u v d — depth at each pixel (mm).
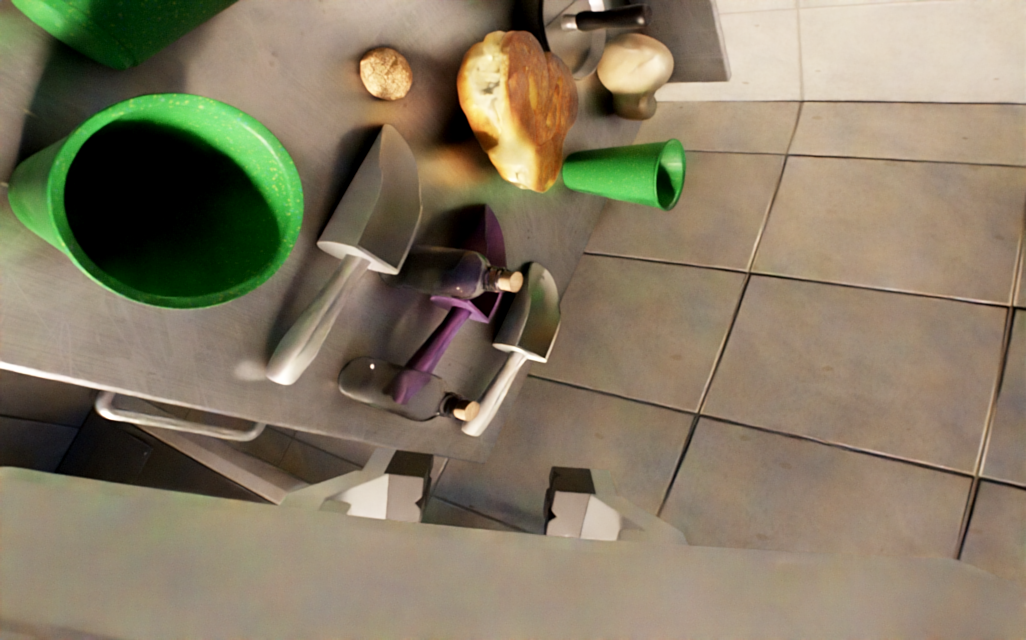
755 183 678
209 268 211
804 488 515
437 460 689
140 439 945
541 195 553
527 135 405
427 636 71
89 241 233
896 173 609
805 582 89
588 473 143
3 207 211
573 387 659
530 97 406
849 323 564
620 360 650
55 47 210
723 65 658
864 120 653
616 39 542
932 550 451
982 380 491
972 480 461
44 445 1000
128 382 271
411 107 384
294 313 348
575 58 523
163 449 908
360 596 77
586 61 540
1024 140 564
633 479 585
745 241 651
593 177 552
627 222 728
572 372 668
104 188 234
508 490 635
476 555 90
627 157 527
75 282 241
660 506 564
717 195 692
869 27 554
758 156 692
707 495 549
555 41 485
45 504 87
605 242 728
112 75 230
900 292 556
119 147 215
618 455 603
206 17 215
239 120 183
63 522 83
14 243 217
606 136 637
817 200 635
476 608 77
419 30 369
